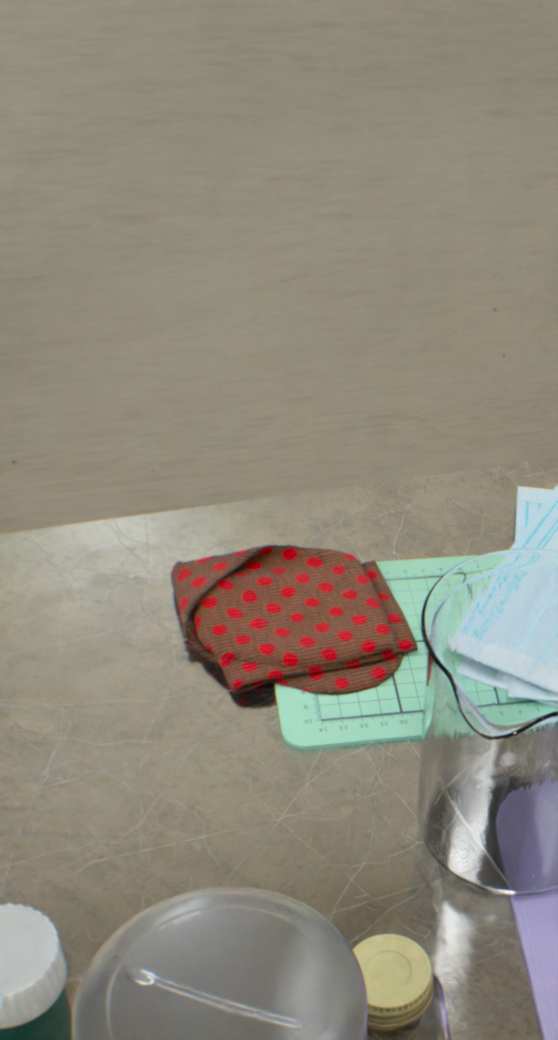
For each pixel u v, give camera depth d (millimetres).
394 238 1773
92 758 626
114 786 616
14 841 589
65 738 632
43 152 1531
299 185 1672
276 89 1578
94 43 1470
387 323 1861
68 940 559
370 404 1947
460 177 1746
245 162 1626
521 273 1885
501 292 1895
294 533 753
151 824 604
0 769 614
